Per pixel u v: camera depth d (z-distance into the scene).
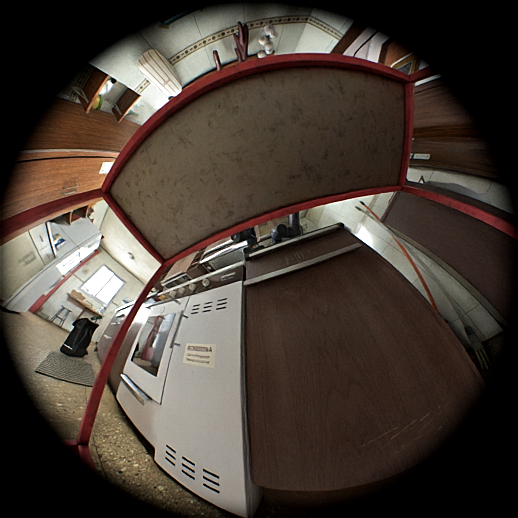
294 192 0.279
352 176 0.229
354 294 0.245
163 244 0.353
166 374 0.234
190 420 0.119
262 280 0.417
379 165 0.183
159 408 0.139
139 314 0.645
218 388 0.184
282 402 0.138
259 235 1.280
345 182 0.246
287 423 0.102
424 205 0.176
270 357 0.224
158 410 0.133
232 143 0.180
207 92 0.080
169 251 0.380
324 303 0.270
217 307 0.396
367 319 0.187
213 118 0.129
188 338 0.329
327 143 0.174
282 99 0.105
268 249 0.504
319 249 0.424
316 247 0.439
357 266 0.296
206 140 0.165
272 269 0.449
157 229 0.307
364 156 0.177
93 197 0.121
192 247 0.357
